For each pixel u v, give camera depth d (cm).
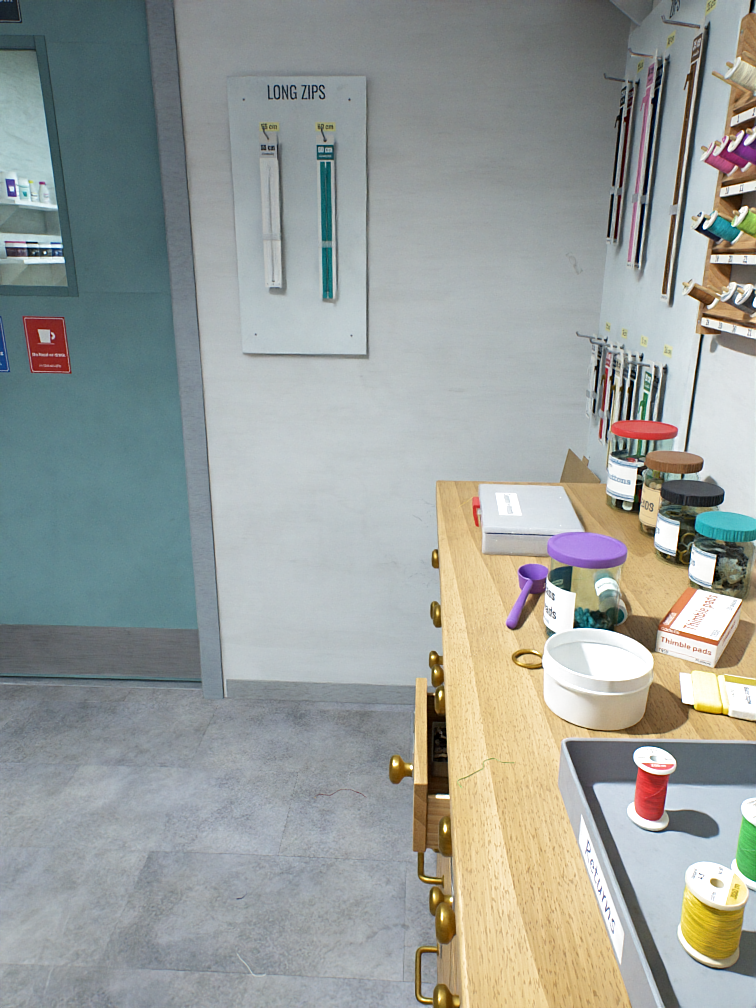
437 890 93.4
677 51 141.2
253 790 204.2
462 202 195.7
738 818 54.1
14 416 228.9
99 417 227.5
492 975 42.7
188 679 254.1
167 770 212.1
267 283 199.8
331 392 213.0
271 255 197.4
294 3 184.4
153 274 213.6
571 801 52.9
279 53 187.8
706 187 124.1
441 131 190.9
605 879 45.1
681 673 71.7
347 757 217.4
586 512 117.5
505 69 186.0
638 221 162.4
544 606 86.3
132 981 152.2
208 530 226.9
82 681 255.2
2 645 253.9
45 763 215.3
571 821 53.0
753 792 56.6
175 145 194.4
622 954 42.1
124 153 204.3
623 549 74.8
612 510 118.5
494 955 43.8
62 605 248.1
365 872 177.7
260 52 187.9
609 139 189.4
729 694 67.4
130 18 194.5
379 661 238.8
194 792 203.5
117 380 223.7
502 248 198.6
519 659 75.0
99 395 225.4
